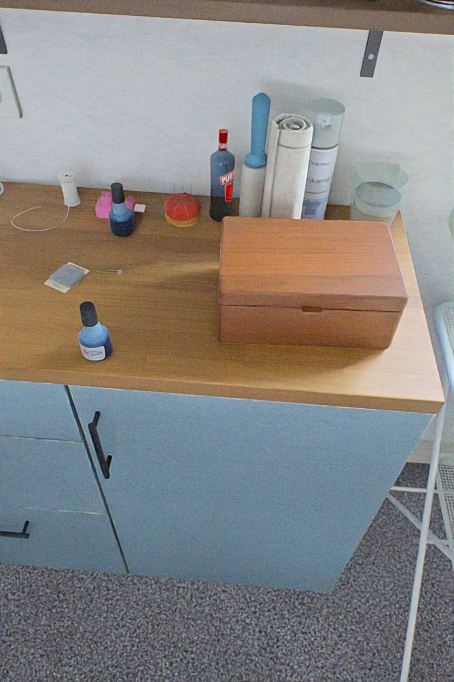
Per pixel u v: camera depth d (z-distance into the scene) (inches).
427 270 42.39
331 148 31.38
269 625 51.87
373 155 35.42
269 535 41.75
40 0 22.38
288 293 25.92
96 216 35.99
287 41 30.58
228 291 25.89
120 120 34.92
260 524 40.27
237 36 30.58
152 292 31.28
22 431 32.43
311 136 28.93
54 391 28.90
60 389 28.71
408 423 28.64
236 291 25.90
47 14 30.46
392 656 50.44
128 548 46.33
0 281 31.51
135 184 38.48
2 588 53.35
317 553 43.85
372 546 57.27
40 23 30.85
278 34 30.34
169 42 31.10
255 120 30.99
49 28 31.02
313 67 31.53
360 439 30.21
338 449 31.21
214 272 32.61
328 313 26.78
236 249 27.97
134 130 35.37
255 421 29.63
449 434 59.79
